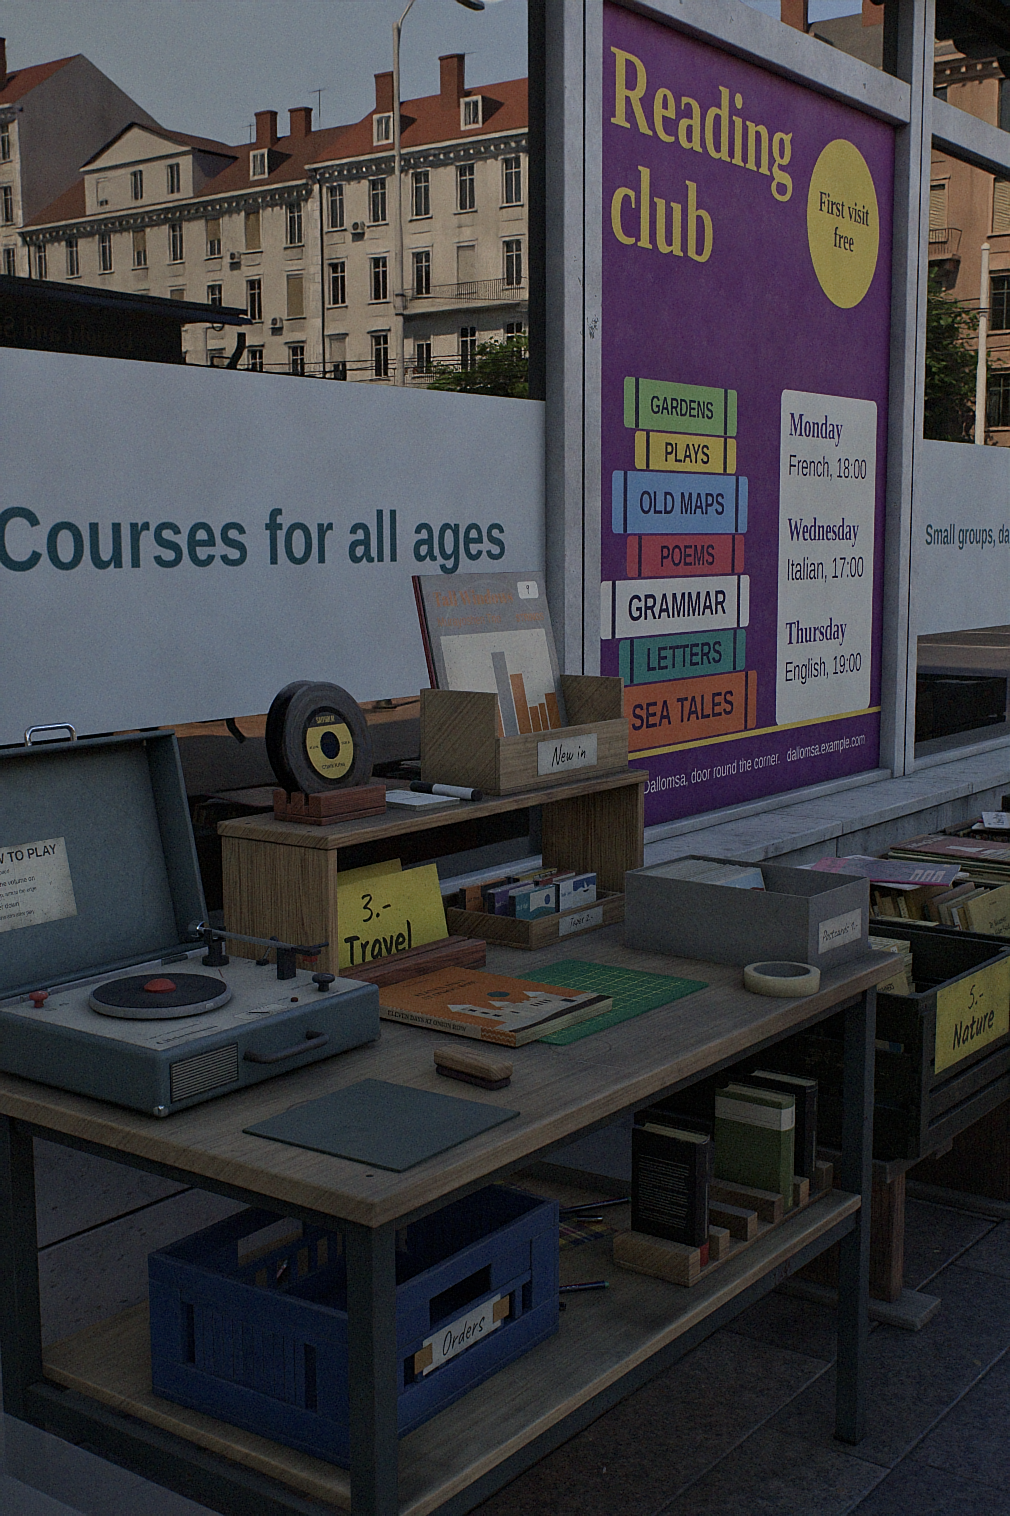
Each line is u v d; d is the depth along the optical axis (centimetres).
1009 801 443.2
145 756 230.7
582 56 378.8
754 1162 250.4
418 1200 168.1
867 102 490.8
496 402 372.0
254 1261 211.8
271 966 219.3
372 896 242.6
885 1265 307.9
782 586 482.2
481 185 782.6
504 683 272.9
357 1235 168.8
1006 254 644.5
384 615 348.2
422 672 359.2
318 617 332.8
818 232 482.7
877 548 529.2
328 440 331.1
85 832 221.3
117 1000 197.3
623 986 238.3
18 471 274.7
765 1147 249.0
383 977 232.8
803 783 501.9
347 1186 166.5
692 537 441.4
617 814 282.5
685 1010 227.4
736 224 446.6
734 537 458.6
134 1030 191.2
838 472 504.1
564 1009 220.5
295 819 230.7
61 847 218.0
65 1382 205.6
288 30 818.0
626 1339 213.0
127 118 745.9
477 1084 196.2
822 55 467.3
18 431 274.1
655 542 427.5
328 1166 171.8
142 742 230.0
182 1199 280.1
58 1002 202.8
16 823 213.2
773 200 461.0
